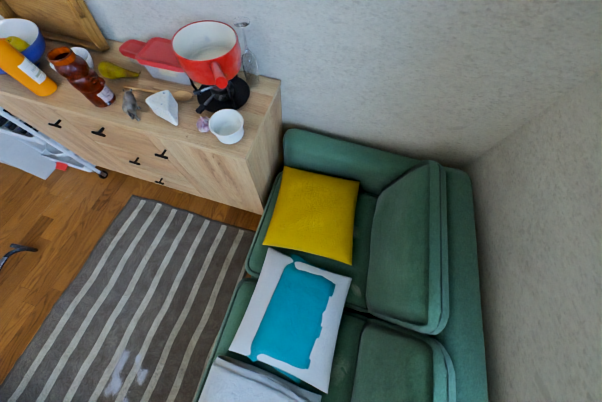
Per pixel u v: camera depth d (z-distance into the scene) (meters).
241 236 1.398
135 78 0.855
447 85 0.721
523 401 0.549
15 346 1.126
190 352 1.135
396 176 0.955
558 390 0.488
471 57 0.632
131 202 1.470
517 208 0.702
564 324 0.508
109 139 0.932
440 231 0.627
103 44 0.897
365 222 1.021
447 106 0.785
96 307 1.204
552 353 0.516
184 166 0.956
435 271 0.580
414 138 0.961
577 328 0.484
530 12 0.517
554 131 0.648
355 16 0.626
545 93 0.658
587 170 0.542
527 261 0.628
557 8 0.499
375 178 1.005
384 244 0.788
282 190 0.980
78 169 1.572
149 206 1.462
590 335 0.461
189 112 0.791
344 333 0.831
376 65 0.730
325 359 0.730
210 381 0.702
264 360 0.734
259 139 0.824
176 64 0.778
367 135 1.028
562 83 0.623
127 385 1.069
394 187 0.860
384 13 0.600
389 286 0.696
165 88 0.838
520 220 0.681
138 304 1.217
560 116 0.642
